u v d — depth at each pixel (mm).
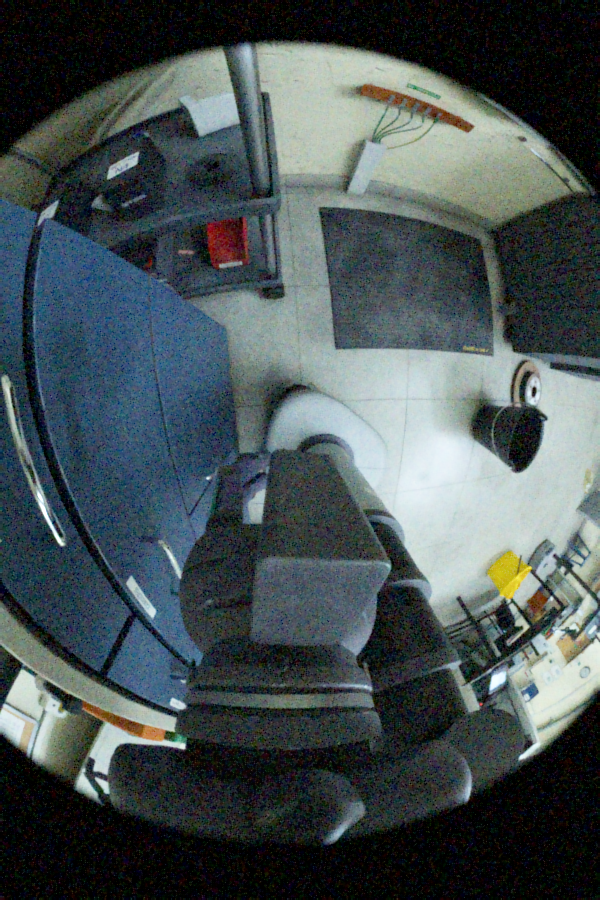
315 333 741
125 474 206
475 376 768
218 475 92
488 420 739
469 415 829
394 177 405
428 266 621
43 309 91
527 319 514
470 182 275
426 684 88
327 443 576
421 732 52
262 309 713
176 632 236
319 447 557
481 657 1195
